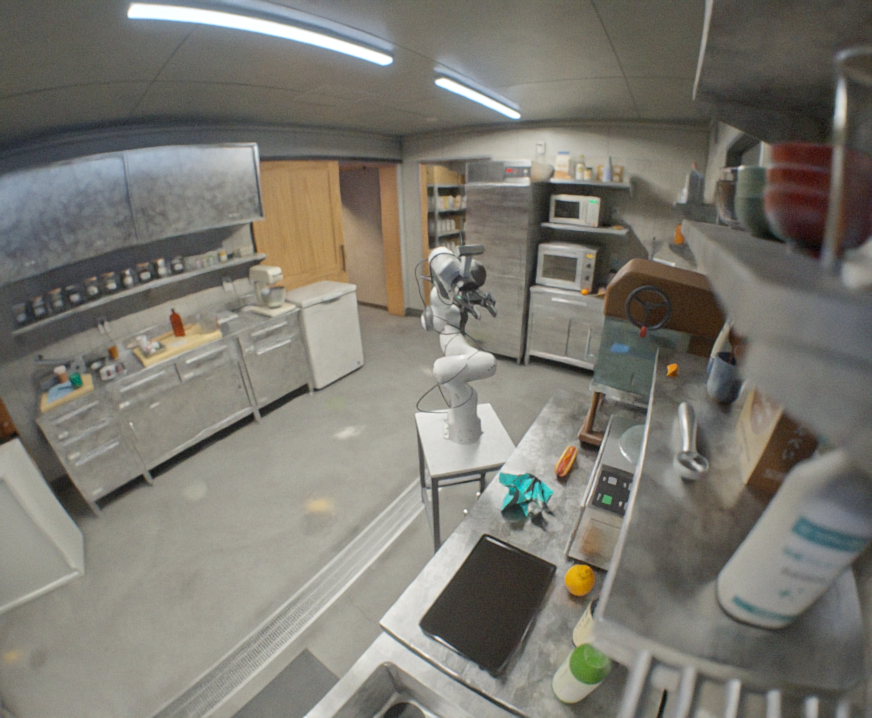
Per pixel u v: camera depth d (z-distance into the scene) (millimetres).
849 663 128
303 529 1748
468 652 586
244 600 1338
